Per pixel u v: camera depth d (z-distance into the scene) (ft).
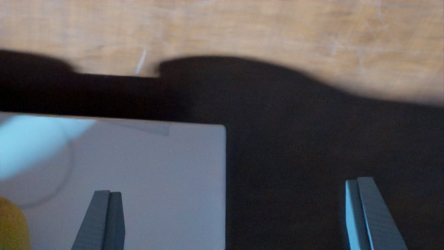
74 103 2.204
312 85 2.125
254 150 2.409
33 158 1.993
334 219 2.798
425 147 2.387
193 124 2.055
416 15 1.885
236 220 2.810
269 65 2.053
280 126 2.296
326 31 1.937
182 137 2.042
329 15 1.887
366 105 2.203
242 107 2.215
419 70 2.066
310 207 2.722
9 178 1.973
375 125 2.288
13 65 2.060
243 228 2.864
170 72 2.081
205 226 1.983
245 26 1.923
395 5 1.856
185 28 1.931
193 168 2.022
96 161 2.005
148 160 2.017
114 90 2.151
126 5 1.863
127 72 2.082
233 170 2.512
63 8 1.873
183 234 1.973
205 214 1.992
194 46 1.989
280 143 2.374
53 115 2.030
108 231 0.663
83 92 2.160
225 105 2.207
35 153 1.997
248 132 2.324
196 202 1.998
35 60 2.042
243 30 1.936
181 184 2.007
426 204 2.698
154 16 1.895
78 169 1.995
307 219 2.800
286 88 2.138
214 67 2.062
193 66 2.059
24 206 1.957
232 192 2.635
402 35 1.948
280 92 2.153
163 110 2.230
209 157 2.033
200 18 1.900
